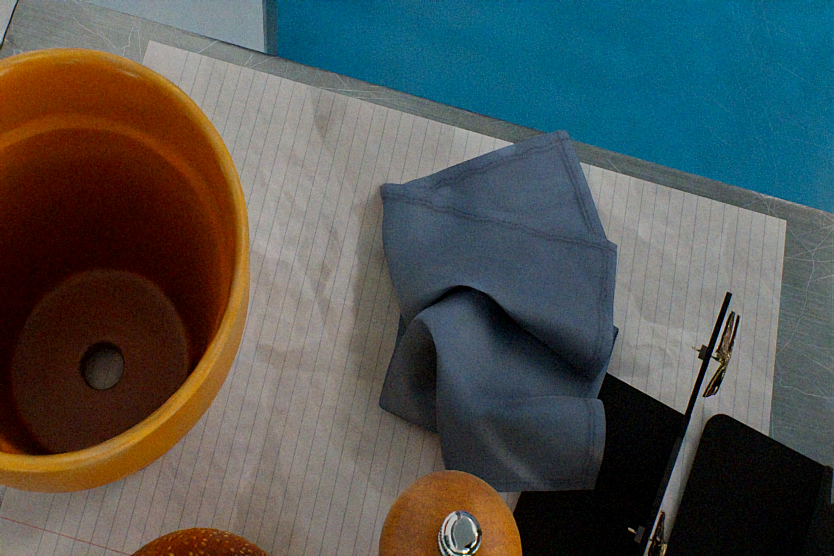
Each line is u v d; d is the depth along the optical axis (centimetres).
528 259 57.5
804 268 59.4
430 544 38.2
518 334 56.0
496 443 52.3
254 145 59.5
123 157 49.7
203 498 53.2
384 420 55.0
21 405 52.9
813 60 155.6
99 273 55.4
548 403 52.5
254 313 56.4
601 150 60.9
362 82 61.3
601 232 59.1
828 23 157.9
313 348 56.0
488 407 52.0
